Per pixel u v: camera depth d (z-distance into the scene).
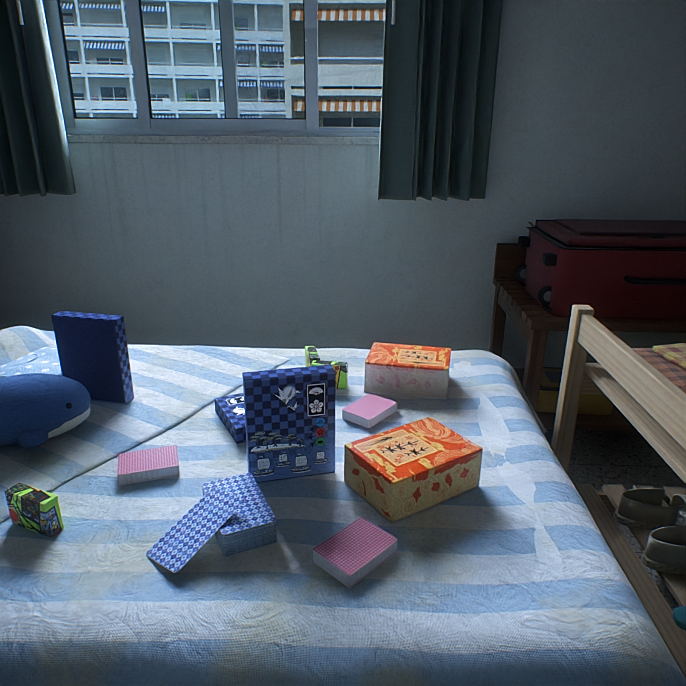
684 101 1.869
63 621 0.616
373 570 0.693
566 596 0.649
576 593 0.651
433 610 0.633
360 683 0.568
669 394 0.849
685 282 1.542
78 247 2.115
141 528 0.765
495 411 1.076
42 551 0.723
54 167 1.923
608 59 1.836
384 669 0.573
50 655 0.587
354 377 1.229
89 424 1.028
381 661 0.578
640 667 0.572
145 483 0.862
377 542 0.714
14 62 1.828
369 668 0.574
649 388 0.908
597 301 1.608
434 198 2.005
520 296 1.833
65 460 0.917
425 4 1.656
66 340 1.079
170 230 2.080
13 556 0.714
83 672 0.577
